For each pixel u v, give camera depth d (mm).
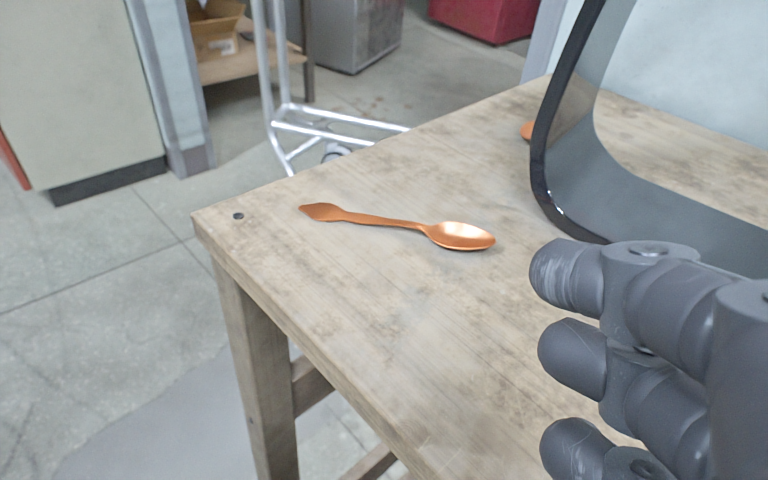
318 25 2200
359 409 216
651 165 365
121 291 1224
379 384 210
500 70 2461
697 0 393
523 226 300
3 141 1266
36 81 1239
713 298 70
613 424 102
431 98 2173
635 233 285
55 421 974
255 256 262
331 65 2283
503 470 188
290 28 2276
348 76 2273
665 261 83
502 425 201
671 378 91
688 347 71
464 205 312
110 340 1117
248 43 1958
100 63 1307
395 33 2482
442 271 265
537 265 102
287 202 300
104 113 1376
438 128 385
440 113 2074
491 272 267
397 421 199
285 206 296
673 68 423
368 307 242
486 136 381
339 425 1005
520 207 314
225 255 268
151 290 1233
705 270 76
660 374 93
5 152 1280
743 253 279
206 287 1253
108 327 1142
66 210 1429
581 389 108
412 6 3109
